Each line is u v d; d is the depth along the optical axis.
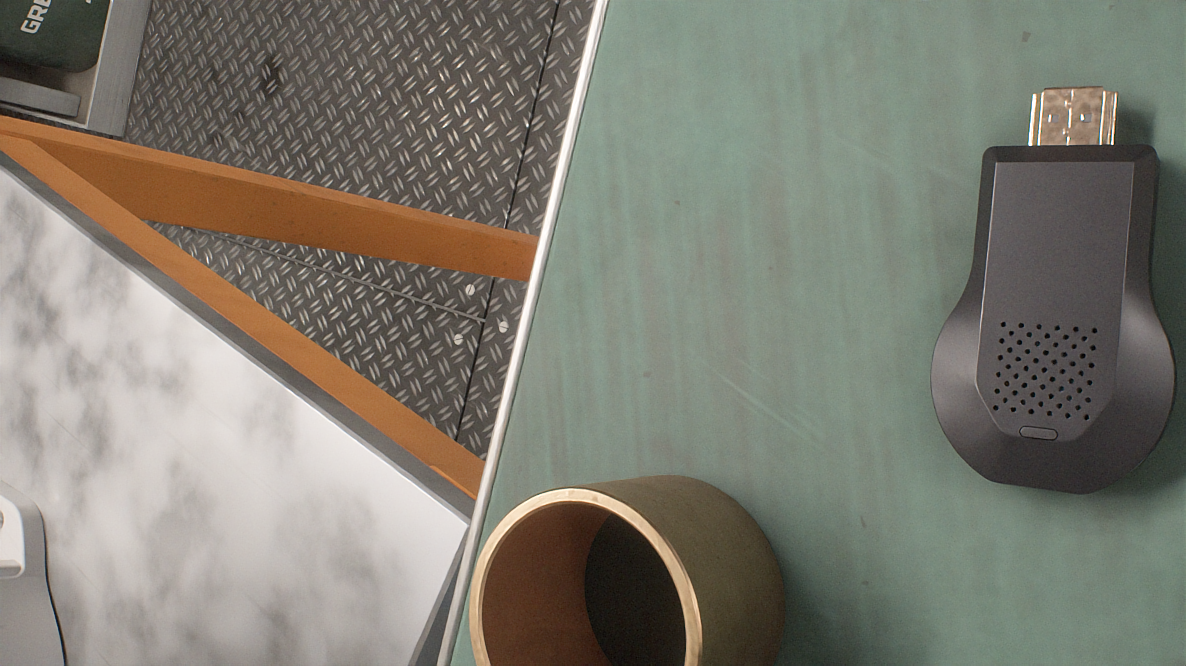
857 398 0.207
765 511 0.216
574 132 0.247
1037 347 0.179
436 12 1.493
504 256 0.947
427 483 0.351
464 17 1.466
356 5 1.578
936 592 0.198
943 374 0.189
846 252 0.210
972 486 0.195
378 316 1.528
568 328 0.244
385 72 1.541
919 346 0.201
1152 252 0.178
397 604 0.351
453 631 0.260
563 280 0.245
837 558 0.208
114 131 1.851
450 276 1.459
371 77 1.555
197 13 1.779
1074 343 0.176
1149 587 0.179
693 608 0.182
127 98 1.855
